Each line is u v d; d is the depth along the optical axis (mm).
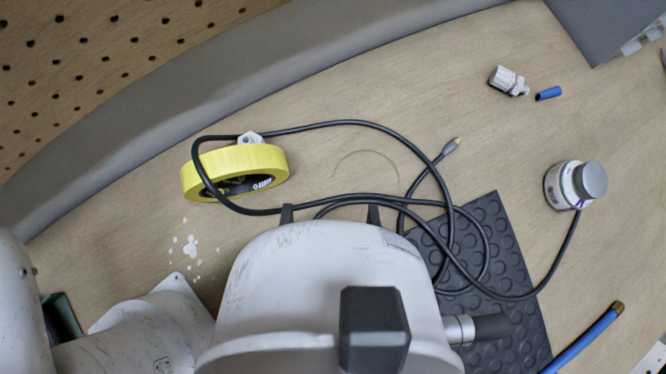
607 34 330
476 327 92
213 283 351
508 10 410
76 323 337
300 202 365
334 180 369
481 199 358
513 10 410
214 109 359
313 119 382
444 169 369
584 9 346
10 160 185
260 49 297
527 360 323
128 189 371
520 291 339
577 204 316
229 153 263
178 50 208
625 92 388
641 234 349
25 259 133
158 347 248
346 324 50
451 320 94
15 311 110
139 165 380
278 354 54
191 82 289
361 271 87
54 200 323
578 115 380
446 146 364
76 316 342
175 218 364
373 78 390
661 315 324
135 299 275
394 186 367
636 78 393
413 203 351
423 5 346
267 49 303
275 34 286
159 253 357
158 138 349
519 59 395
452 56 395
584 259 347
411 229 354
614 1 286
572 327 332
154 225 363
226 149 263
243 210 281
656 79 394
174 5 168
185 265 355
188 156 377
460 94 385
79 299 347
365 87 388
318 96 386
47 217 345
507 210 360
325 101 385
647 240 347
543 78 390
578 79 390
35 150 199
